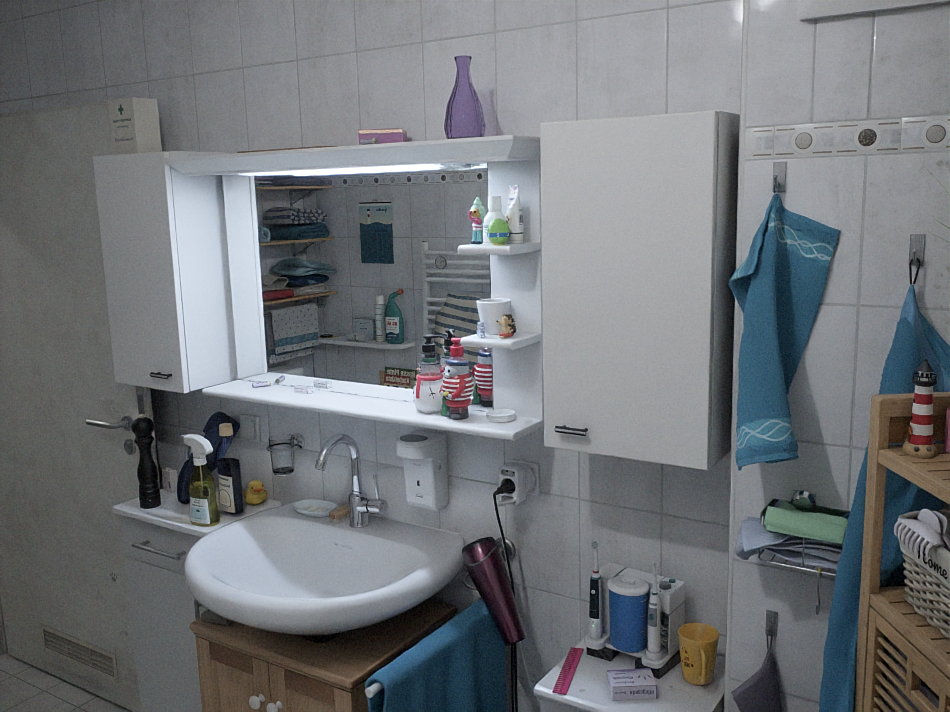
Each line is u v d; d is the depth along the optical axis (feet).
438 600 7.744
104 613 9.874
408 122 7.060
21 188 9.352
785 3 4.909
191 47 8.244
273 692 7.024
